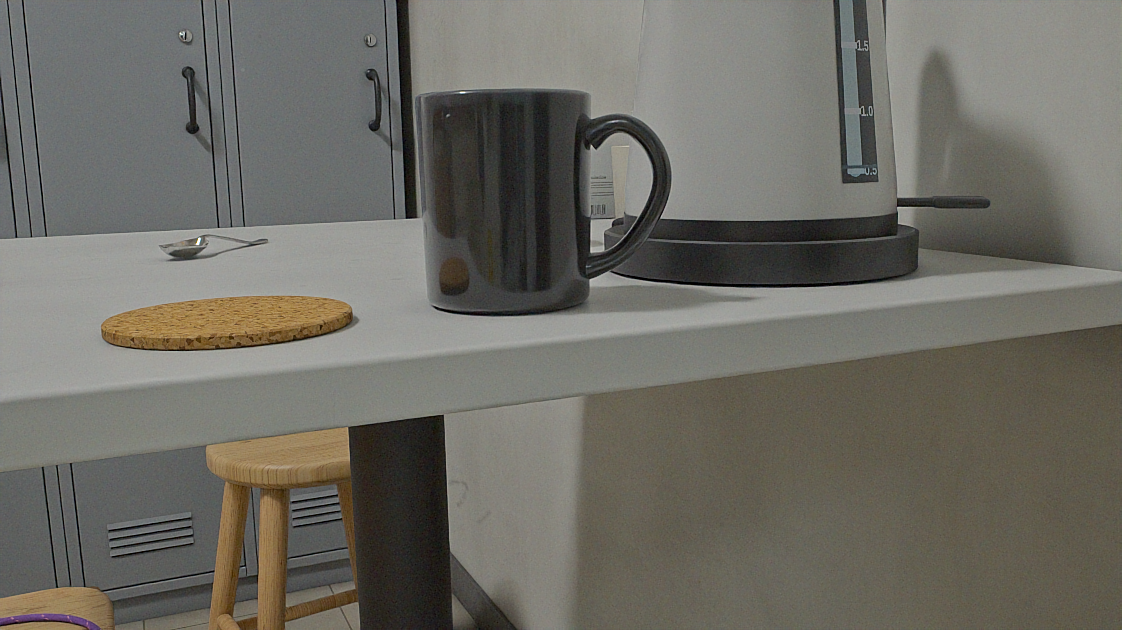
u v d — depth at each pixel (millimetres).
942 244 665
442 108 413
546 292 424
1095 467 571
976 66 625
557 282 426
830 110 497
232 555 1316
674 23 513
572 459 1274
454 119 410
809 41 492
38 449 304
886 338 441
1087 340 569
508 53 1355
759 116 495
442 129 415
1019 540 626
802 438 826
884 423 732
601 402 1179
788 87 493
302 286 531
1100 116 548
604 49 1093
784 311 422
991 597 651
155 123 1612
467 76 1519
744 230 501
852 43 500
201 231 937
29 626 750
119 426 313
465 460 1700
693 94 507
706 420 964
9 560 1615
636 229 441
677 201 517
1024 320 476
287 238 838
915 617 719
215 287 534
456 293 426
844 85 499
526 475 1433
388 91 1771
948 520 681
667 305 443
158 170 1624
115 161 1595
